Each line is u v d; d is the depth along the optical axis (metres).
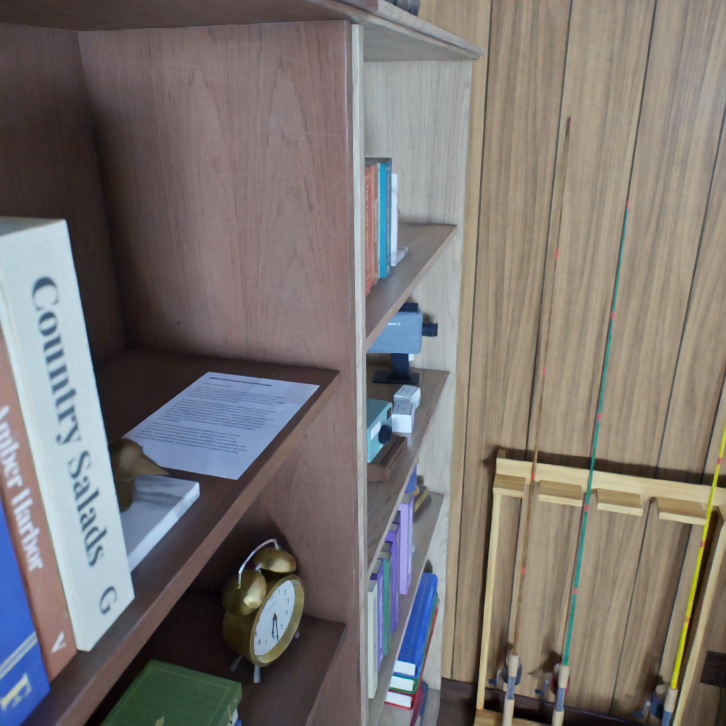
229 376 0.673
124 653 0.351
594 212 1.387
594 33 1.266
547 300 1.485
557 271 1.455
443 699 2.024
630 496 1.506
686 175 1.312
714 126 1.267
